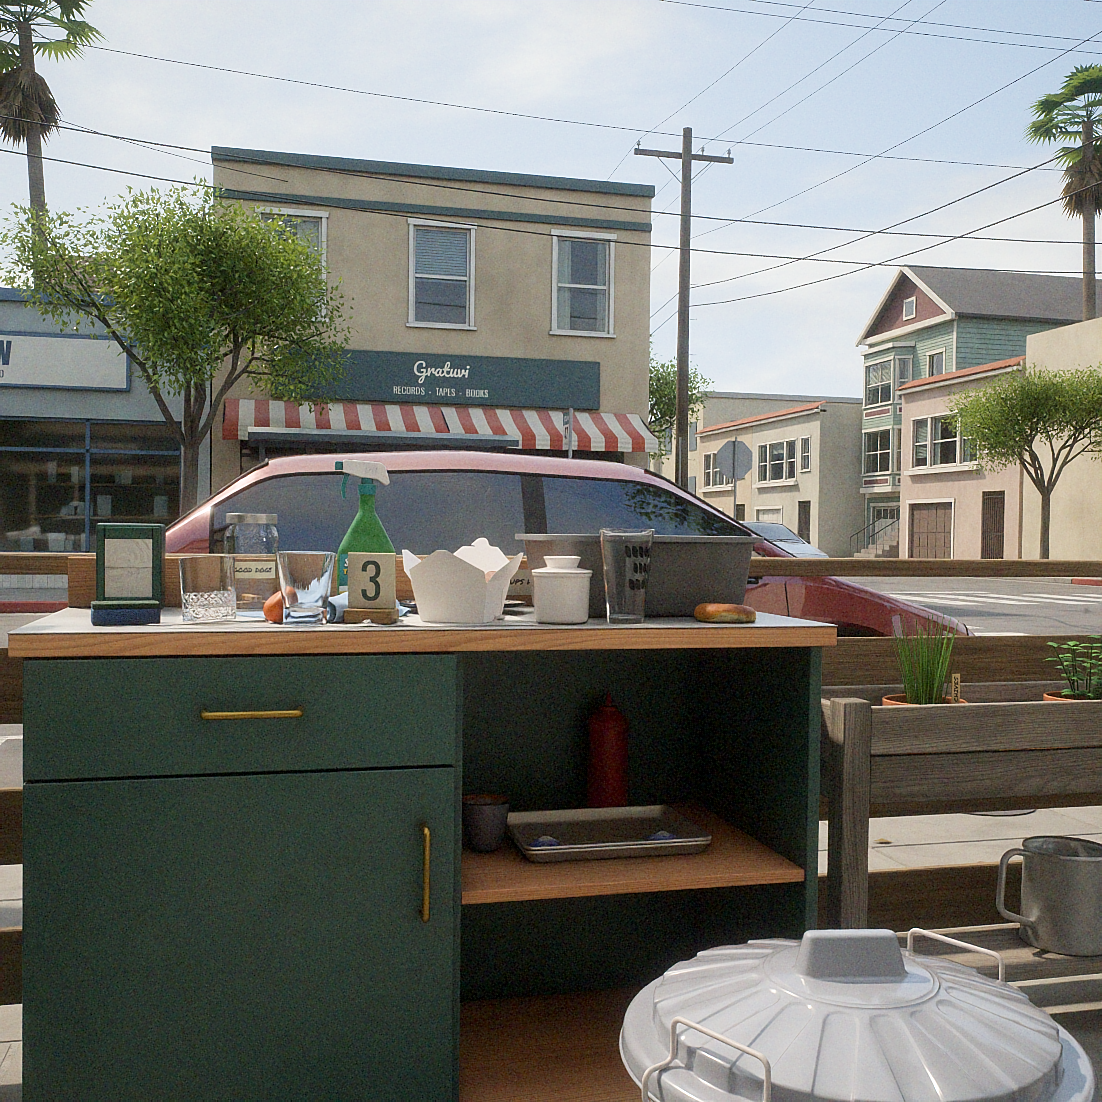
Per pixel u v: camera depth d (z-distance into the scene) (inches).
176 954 63.42
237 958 64.22
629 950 90.84
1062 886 91.37
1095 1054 87.88
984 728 85.50
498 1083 74.71
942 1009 42.62
